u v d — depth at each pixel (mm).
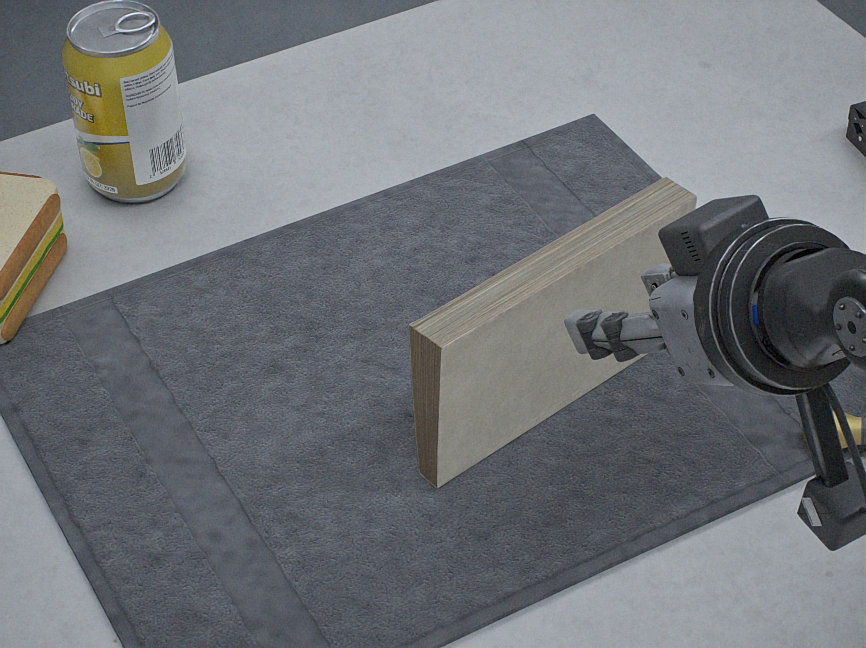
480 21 1231
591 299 906
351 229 1064
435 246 1052
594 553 882
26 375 978
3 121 2375
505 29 1223
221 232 1070
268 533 893
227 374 976
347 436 942
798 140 1129
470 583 869
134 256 1055
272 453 933
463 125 1144
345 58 1200
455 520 898
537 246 1051
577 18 1232
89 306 1018
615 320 753
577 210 1075
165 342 995
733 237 678
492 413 906
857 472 686
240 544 888
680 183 1099
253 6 2569
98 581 872
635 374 972
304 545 887
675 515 899
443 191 1090
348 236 1060
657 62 1193
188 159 1122
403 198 1085
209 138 1138
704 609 861
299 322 1006
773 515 903
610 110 1154
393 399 961
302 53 1205
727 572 877
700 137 1132
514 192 1088
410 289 1025
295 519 900
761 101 1160
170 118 1057
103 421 952
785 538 892
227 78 1185
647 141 1130
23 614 863
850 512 696
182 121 1080
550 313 886
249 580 871
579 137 1127
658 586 871
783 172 1106
